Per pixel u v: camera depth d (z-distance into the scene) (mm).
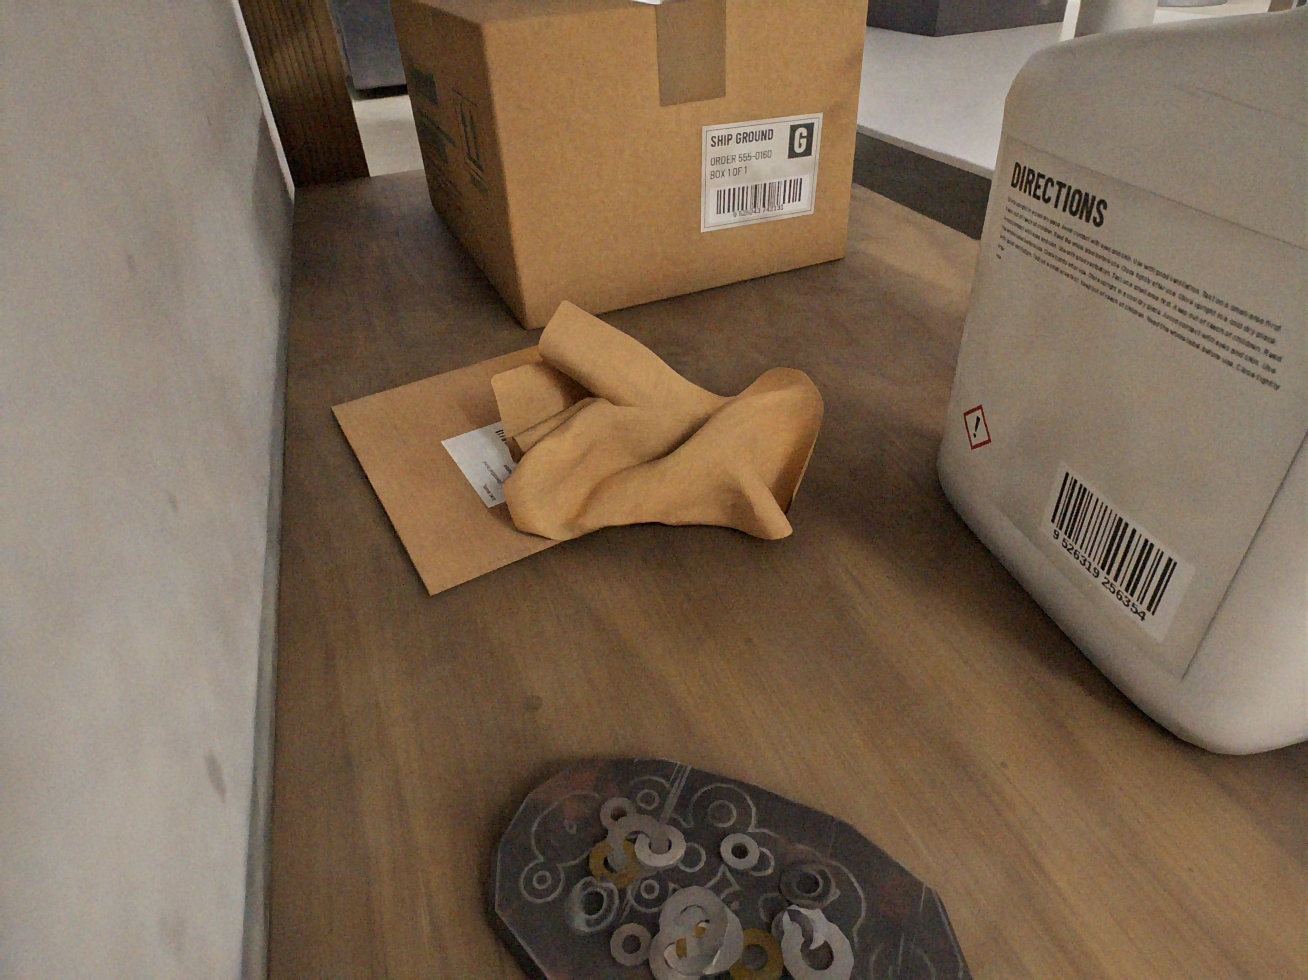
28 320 213
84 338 247
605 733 298
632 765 270
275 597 405
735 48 536
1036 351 303
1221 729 264
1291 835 255
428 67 647
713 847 246
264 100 951
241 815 278
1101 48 256
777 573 364
